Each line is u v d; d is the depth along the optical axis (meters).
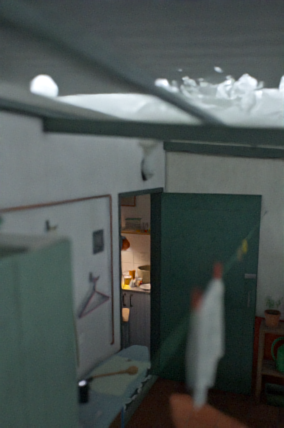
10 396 1.342
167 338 4.065
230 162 3.652
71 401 1.735
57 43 0.610
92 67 0.755
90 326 2.637
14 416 1.370
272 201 3.583
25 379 1.414
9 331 1.313
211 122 1.674
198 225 3.716
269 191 3.576
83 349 2.568
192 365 1.164
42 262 1.459
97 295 2.701
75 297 2.424
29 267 1.389
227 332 3.811
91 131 1.901
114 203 2.851
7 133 1.760
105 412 2.196
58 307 1.583
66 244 1.605
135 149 3.146
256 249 3.566
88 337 2.621
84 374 2.605
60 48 0.635
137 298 4.385
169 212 3.800
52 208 2.127
